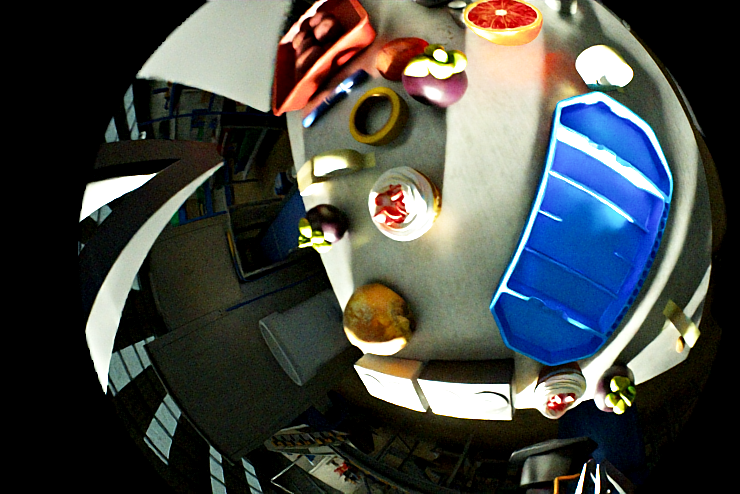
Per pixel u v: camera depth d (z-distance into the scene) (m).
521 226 0.145
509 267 0.143
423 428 1.763
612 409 0.068
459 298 0.197
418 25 0.104
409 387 0.228
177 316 0.504
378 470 1.173
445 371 0.207
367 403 2.243
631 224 0.079
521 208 0.140
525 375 0.176
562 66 0.062
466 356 0.213
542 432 0.932
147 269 3.342
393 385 0.245
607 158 0.074
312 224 0.206
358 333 0.206
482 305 0.185
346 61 0.161
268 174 1.877
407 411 1.771
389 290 0.226
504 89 0.107
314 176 0.232
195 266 0.673
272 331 0.684
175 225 1.975
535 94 0.094
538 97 0.094
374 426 2.510
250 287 0.985
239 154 1.403
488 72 0.106
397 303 0.220
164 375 0.285
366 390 2.072
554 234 0.128
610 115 0.057
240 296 0.912
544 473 0.117
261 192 2.109
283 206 1.005
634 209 0.074
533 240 0.140
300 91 0.184
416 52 0.113
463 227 0.173
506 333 0.162
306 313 0.870
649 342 0.071
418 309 0.229
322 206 0.210
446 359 0.231
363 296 0.214
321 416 1.137
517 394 0.187
